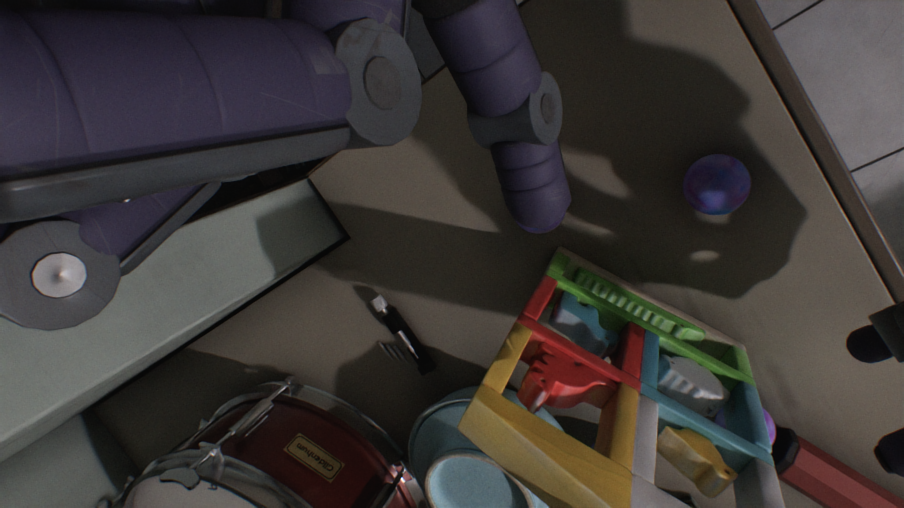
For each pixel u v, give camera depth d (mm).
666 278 355
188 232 335
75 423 664
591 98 332
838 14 907
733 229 330
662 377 297
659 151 329
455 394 412
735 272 338
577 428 424
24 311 86
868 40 905
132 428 662
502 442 211
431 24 120
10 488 591
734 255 335
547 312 396
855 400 340
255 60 69
